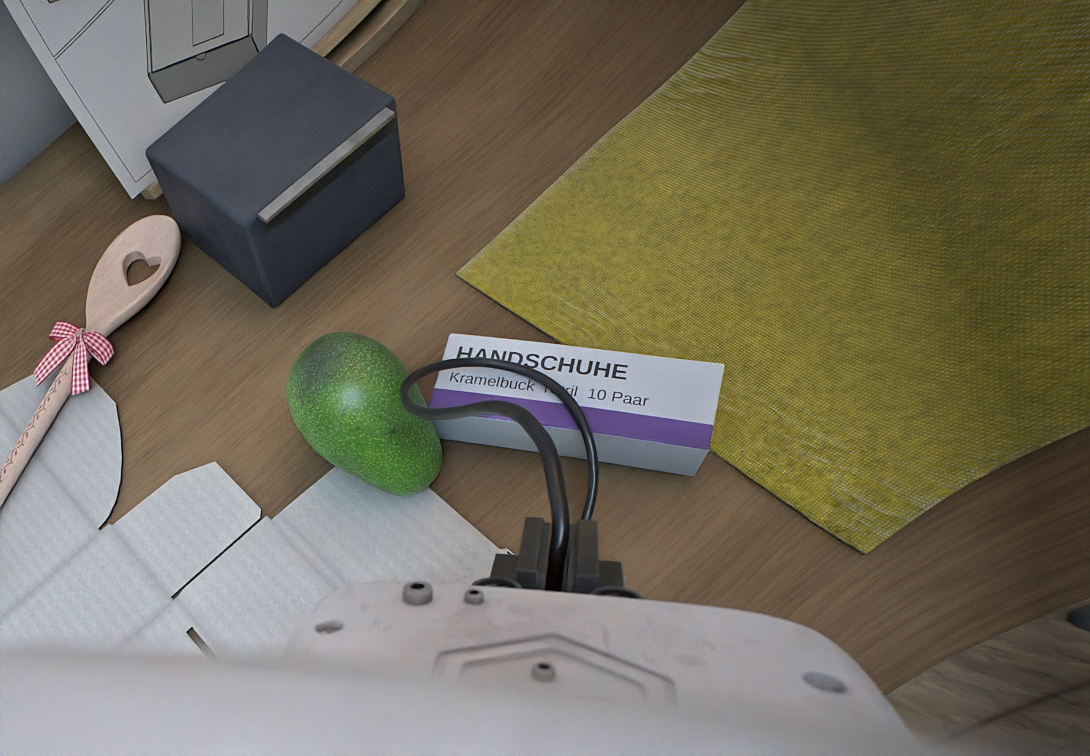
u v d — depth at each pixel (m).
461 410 0.277
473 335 0.432
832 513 0.345
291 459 0.441
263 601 0.415
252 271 0.455
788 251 0.392
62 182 0.577
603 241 0.425
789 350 0.376
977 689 1.016
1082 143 0.375
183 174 0.436
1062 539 0.327
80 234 0.552
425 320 0.444
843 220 0.390
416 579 0.394
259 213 0.408
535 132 0.465
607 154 0.441
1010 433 0.340
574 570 0.181
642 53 0.458
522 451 0.402
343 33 0.507
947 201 0.380
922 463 0.343
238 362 0.474
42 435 0.489
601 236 0.426
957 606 0.326
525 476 0.397
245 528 0.432
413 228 0.468
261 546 0.426
